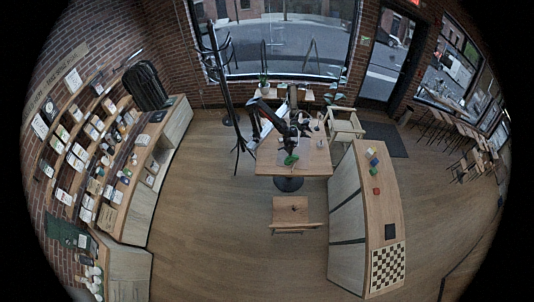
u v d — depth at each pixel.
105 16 0.548
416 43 1.194
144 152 1.577
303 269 1.274
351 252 0.841
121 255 0.788
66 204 0.471
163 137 1.960
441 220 1.127
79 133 0.747
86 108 0.805
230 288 1.169
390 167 0.941
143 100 1.536
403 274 0.453
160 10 1.201
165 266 1.260
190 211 1.728
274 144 1.339
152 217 1.638
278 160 1.239
